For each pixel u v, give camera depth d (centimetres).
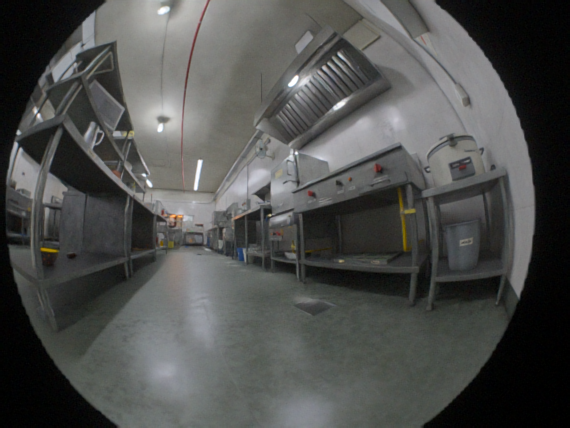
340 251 163.4
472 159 29.8
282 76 151.7
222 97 298.7
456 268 36.9
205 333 53.6
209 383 24.8
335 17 106.9
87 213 97.6
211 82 250.7
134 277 117.5
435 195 46.9
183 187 817.9
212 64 206.7
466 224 33.8
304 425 10.7
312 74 144.1
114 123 77.1
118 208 119.6
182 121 327.1
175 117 332.8
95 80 39.5
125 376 13.7
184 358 33.9
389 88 106.8
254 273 188.2
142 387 13.4
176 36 124.4
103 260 74.8
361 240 150.6
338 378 25.4
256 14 114.8
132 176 161.2
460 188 34.4
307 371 31.4
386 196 96.1
